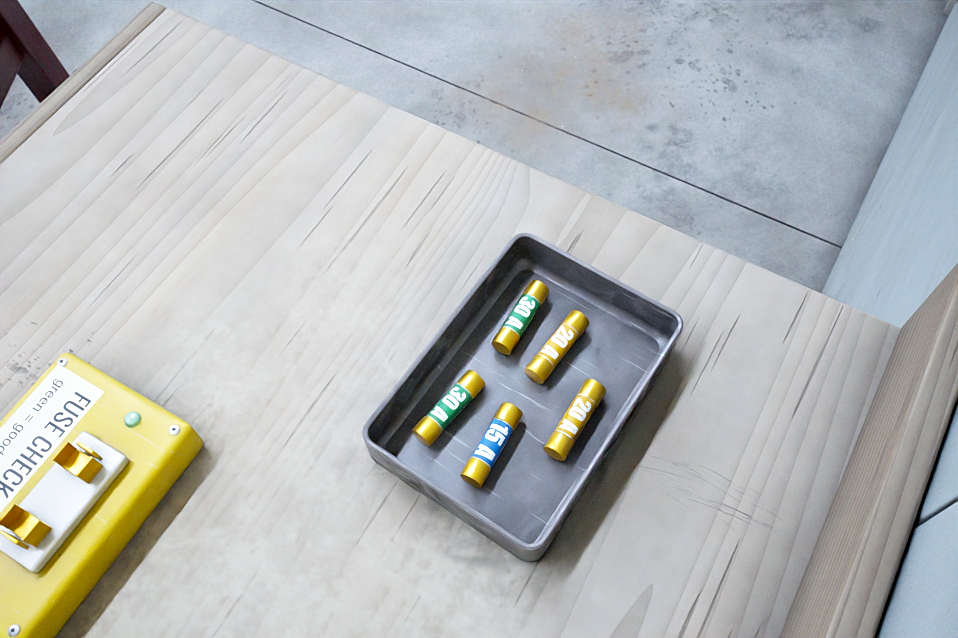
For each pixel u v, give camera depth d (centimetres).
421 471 49.6
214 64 66.3
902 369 47.3
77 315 55.6
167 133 63.0
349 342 54.2
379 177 60.5
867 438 47.4
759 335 53.7
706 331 54.0
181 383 53.1
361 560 47.5
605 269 56.4
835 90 179.9
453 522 48.4
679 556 47.2
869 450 45.5
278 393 52.6
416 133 62.4
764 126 175.6
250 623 46.0
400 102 181.2
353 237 58.1
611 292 53.3
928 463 40.2
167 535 48.5
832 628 36.8
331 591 46.8
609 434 47.4
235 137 62.6
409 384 50.3
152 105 64.3
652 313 52.3
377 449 47.3
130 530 47.6
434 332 54.4
